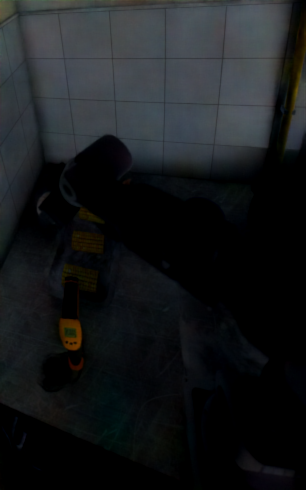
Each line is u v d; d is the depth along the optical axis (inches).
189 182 36.17
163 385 19.35
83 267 28.22
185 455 16.23
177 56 31.49
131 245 9.83
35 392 19.94
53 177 17.76
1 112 31.26
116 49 33.46
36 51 36.93
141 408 18.43
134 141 37.38
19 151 35.26
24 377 20.82
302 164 31.18
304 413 7.26
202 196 33.90
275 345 6.21
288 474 10.86
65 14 33.84
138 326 22.93
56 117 39.88
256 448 10.43
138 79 33.98
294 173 32.07
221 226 8.29
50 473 30.05
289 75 28.43
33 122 39.64
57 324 23.89
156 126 35.54
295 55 26.77
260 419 9.21
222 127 32.84
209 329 21.87
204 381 17.24
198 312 23.08
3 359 22.02
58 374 20.73
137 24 31.61
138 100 34.99
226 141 33.32
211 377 19.25
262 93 29.97
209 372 19.51
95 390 19.63
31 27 35.87
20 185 35.28
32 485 33.61
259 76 29.44
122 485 23.56
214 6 28.40
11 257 30.25
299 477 10.84
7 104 32.61
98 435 17.54
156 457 16.33
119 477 22.82
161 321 23.01
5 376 21.00
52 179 17.95
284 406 7.80
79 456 23.76
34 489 33.29
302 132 30.08
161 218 9.13
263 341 6.52
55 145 41.88
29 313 24.97
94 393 19.48
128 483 22.78
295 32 26.84
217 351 20.53
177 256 8.22
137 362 20.77
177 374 19.78
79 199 12.33
